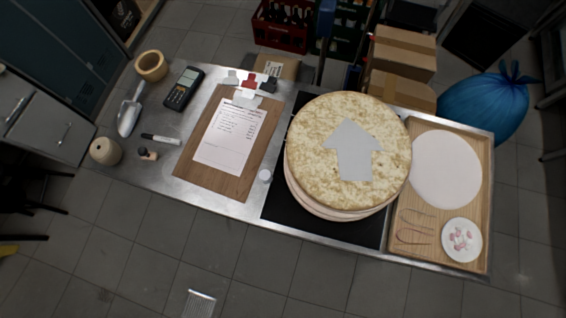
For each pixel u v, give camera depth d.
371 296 1.364
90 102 1.698
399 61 1.117
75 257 1.478
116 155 0.711
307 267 1.434
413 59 1.120
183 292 1.403
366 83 1.185
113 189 1.623
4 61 1.163
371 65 1.184
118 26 1.790
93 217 1.563
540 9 1.488
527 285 1.338
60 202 1.603
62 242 1.512
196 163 0.726
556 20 1.716
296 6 1.795
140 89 0.782
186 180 0.710
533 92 1.764
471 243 0.615
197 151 0.737
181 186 0.708
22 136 1.248
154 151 0.746
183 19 2.112
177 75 0.835
